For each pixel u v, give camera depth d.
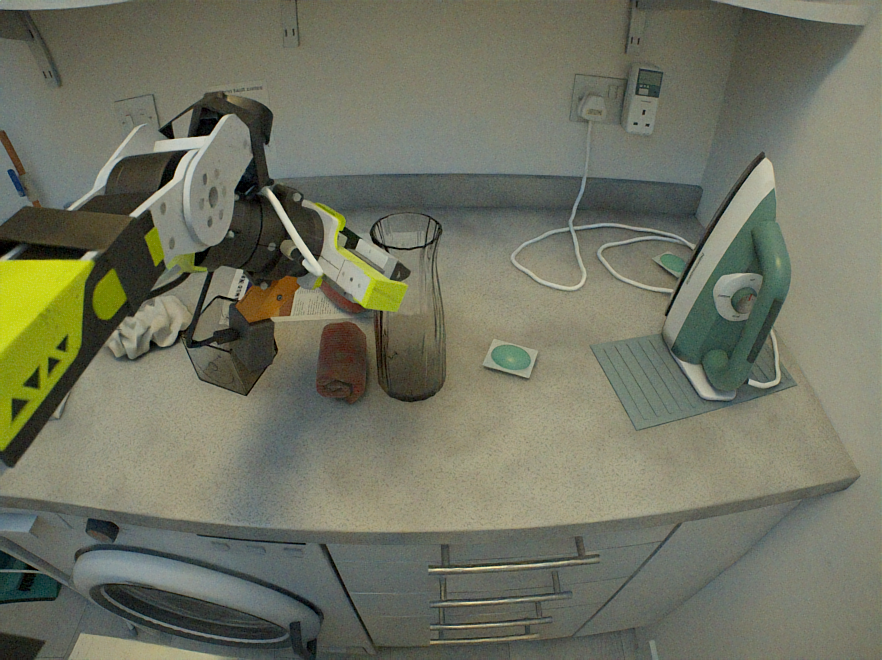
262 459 0.509
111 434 0.516
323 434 0.537
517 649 1.106
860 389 0.493
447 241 0.818
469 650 1.106
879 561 0.448
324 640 0.960
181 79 0.718
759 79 0.653
